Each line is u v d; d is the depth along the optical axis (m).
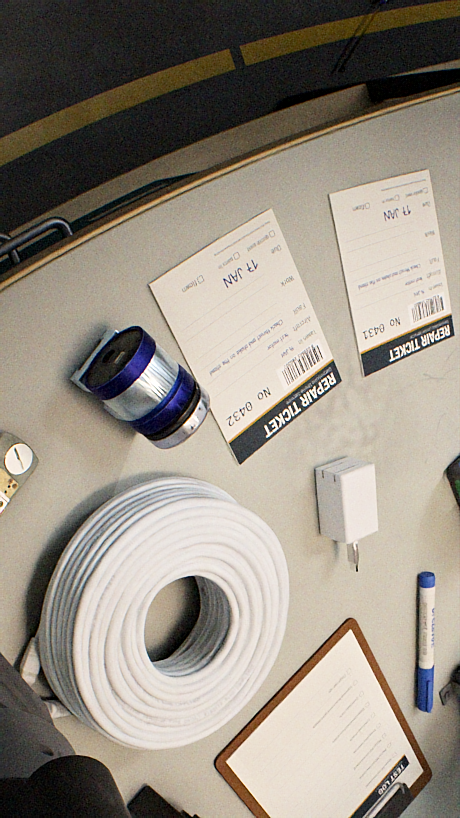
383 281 0.598
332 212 0.540
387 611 0.743
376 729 0.783
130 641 0.498
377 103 1.228
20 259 0.648
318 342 0.580
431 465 0.715
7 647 0.495
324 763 0.748
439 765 0.887
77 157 1.131
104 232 0.435
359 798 0.802
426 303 0.637
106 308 0.457
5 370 0.427
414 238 0.602
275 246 0.520
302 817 0.753
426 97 0.551
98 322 0.458
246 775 0.684
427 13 1.454
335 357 0.599
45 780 0.253
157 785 0.625
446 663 0.831
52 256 0.417
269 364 0.558
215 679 0.560
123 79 1.110
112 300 0.458
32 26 0.938
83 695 0.483
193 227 0.474
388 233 0.582
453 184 0.608
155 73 1.143
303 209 0.525
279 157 0.492
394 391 0.653
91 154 1.146
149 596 0.501
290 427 0.595
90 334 0.457
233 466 0.573
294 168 0.504
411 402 0.671
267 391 0.566
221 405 0.544
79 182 1.157
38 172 1.096
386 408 0.654
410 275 0.614
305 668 0.691
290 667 0.683
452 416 0.712
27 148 1.060
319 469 0.621
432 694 0.807
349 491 0.615
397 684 0.789
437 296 0.643
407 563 0.739
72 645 0.469
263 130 1.111
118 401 0.444
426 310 0.640
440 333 0.661
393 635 0.760
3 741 0.287
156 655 0.584
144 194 0.707
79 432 0.479
